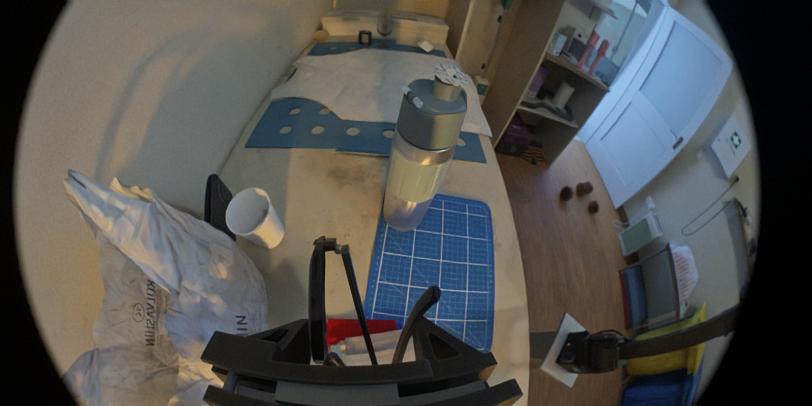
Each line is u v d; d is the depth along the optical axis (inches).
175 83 9.20
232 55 14.80
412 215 12.59
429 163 8.67
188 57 9.54
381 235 14.60
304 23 28.68
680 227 23.37
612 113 53.72
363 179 17.07
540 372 29.59
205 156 14.52
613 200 56.73
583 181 61.25
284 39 24.01
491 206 16.63
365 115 20.77
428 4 40.03
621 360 6.34
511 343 10.95
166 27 6.14
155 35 5.58
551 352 13.90
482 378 2.90
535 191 56.02
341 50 30.24
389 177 10.97
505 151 60.39
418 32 34.18
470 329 11.49
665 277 26.26
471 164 18.85
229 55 14.37
